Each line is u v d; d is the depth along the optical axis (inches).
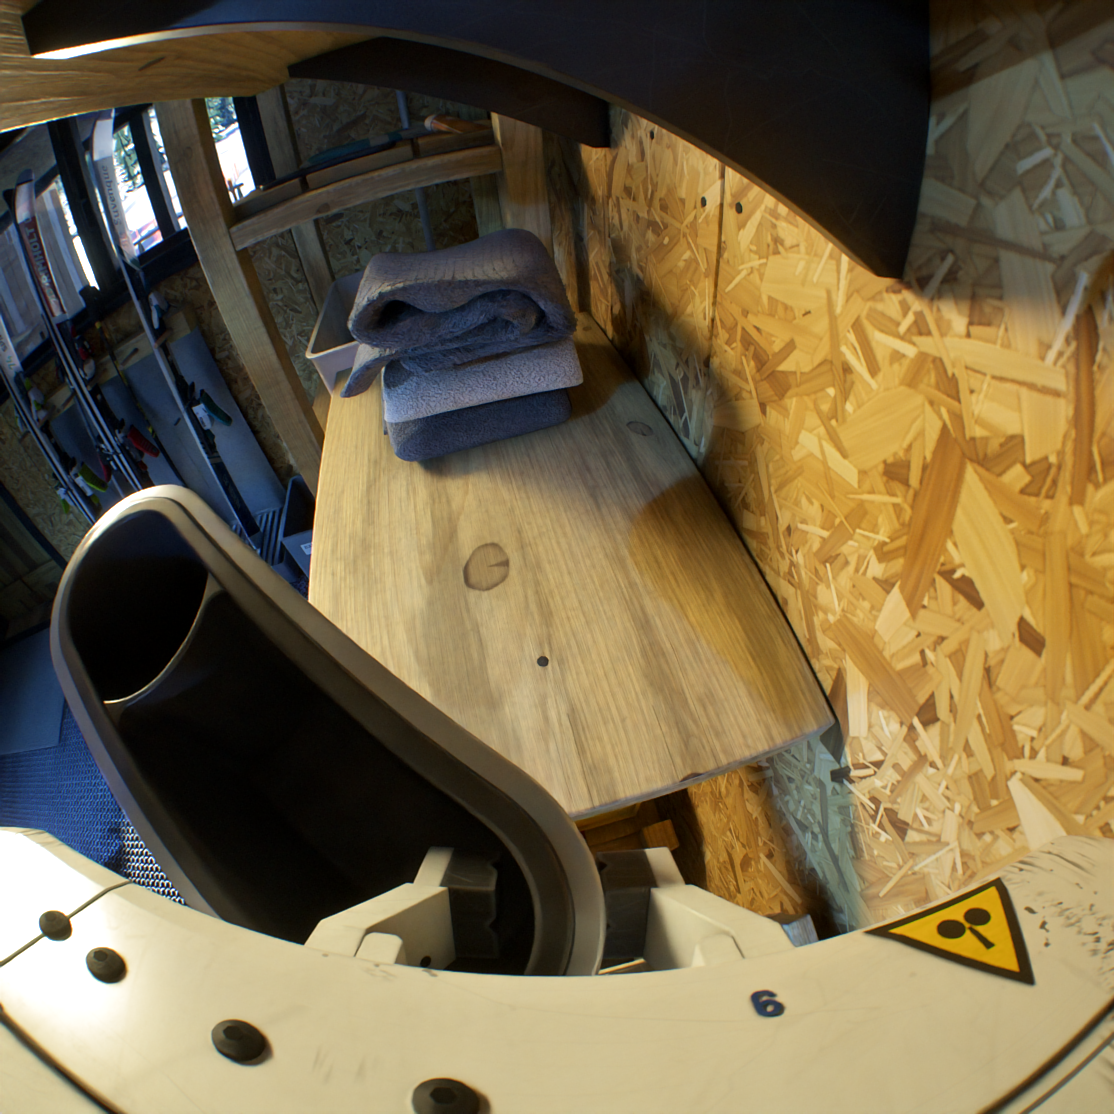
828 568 9.39
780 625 11.42
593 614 12.03
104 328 37.99
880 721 8.36
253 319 17.49
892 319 5.63
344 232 43.01
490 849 5.25
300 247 27.77
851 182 3.85
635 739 10.19
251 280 16.54
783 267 7.65
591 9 2.18
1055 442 3.54
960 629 5.91
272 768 5.54
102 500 54.89
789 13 2.06
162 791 3.11
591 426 16.10
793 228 6.85
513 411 15.49
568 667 11.29
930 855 6.74
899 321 5.51
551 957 2.62
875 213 4.19
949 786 6.32
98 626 4.22
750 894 17.94
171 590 5.45
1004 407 4.20
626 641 11.55
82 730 3.10
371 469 15.82
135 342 39.51
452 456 15.78
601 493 14.30
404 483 15.24
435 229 46.05
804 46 2.41
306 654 3.64
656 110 3.16
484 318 12.00
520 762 10.08
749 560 12.58
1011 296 3.40
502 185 17.00
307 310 48.89
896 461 6.63
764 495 11.33
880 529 7.47
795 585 10.90
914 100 2.72
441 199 43.33
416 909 2.68
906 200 4.00
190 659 3.77
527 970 2.58
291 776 5.52
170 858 2.70
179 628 5.86
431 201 43.21
